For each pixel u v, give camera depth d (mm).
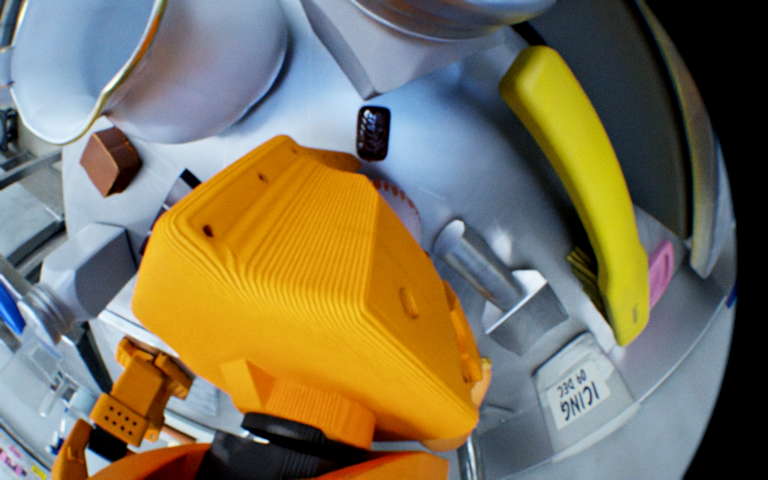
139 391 177
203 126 76
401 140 108
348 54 51
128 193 139
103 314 219
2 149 733
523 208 114
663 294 109
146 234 157
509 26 59
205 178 130
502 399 248
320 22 50
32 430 353
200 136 83
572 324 161
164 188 135
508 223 122
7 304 259
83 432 117
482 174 109
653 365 98
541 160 96
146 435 217
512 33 61
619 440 105
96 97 55
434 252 128
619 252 60
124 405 159
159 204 142
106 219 153
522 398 249
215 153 121
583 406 123
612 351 177
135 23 60
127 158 115
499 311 131
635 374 123
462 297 157
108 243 139
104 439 129
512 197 112
